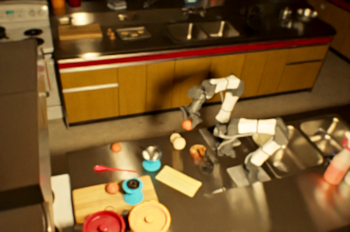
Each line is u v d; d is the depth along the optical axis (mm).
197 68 3540
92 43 3192
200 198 1610
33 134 656
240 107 4058
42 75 1017
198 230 1469
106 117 3644
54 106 3488
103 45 3173
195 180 1890
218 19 3873
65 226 1606
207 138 2162
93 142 3402
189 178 1887
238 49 3551
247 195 1643
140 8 3613
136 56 3209
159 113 3855
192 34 3784
